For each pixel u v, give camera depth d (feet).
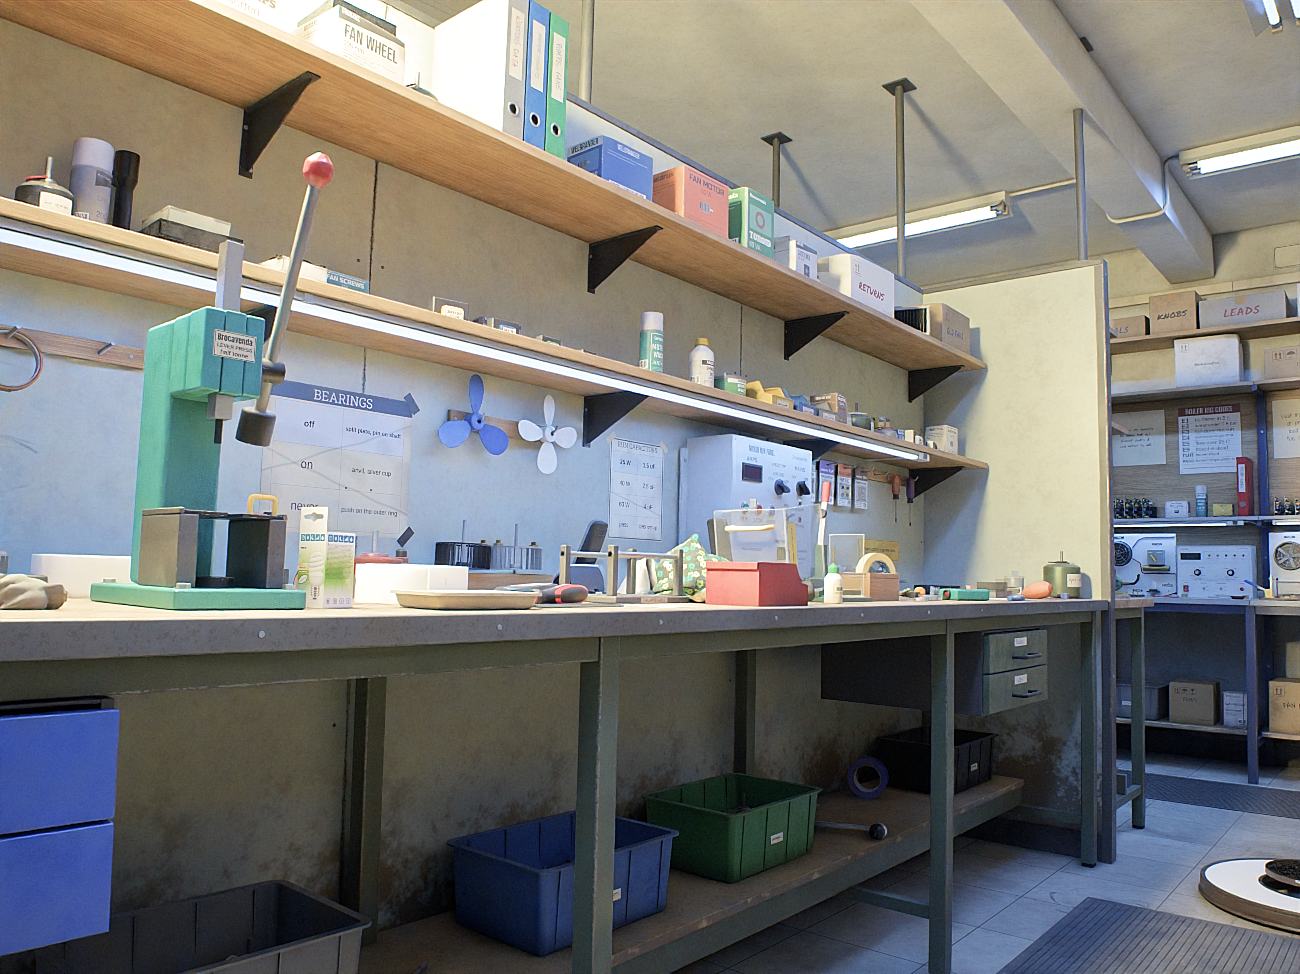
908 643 8.104
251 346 3.607
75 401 4.547
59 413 4.490
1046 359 10.900
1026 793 10.624
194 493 3.702
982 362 11.192
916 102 12.518
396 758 5.851
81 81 4.606
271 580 3.532
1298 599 13.926
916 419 11.658
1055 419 10.779
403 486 5.971
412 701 5.959
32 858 2.505
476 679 6.352
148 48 4.609
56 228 3.776
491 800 6.402
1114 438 17.608
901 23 10.711
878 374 10.938
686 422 8.185
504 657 3.898
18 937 2.467
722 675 8.431
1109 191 13.223
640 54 11.548
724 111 12.943
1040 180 14.827
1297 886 9.200
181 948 4.510
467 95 5.916
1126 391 17.612
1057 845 10.358
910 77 11.887
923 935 7.911
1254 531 16.005
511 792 6.538
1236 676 16.051
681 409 7.705
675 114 13.068
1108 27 10.598
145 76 4.846
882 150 13.985
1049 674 10.581
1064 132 11.524
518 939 5.366
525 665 3.983
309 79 4.868
